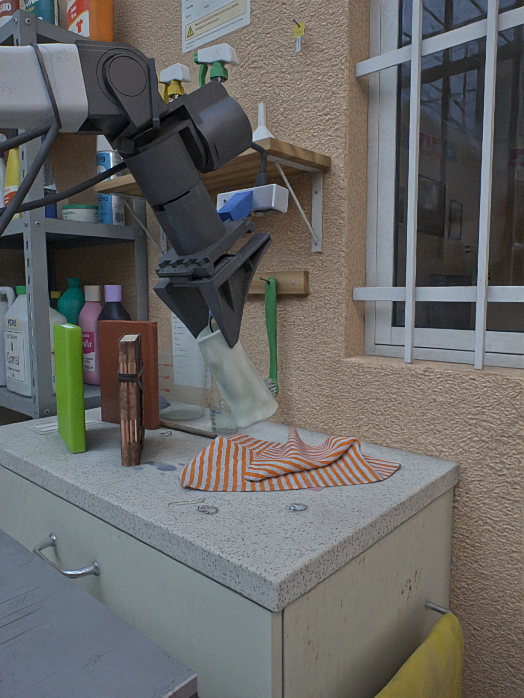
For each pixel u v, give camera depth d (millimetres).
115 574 697
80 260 1571
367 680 660
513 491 780
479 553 822
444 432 845
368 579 645
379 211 971
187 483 733
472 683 847
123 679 397
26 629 456
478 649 836
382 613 679
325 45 938
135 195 1204
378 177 967
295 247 1020
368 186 980
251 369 562
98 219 1324
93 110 425
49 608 486
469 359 878
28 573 547
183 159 474
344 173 934
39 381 1150
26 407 1201
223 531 596
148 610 651
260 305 1094
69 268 1619
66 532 784
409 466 814
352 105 931
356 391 952
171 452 889
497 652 815
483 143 781
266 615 510
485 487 808
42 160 392
